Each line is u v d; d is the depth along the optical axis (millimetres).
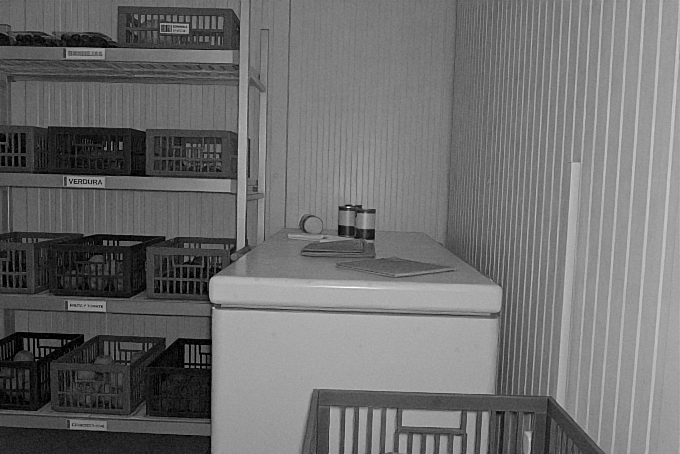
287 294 1213
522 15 1470
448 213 2490
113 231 2575
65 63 2225
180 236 2571
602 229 967
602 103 976
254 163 2540
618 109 916
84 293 2110
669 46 769
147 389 2136
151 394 2137
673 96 758
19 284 2130
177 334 2610
